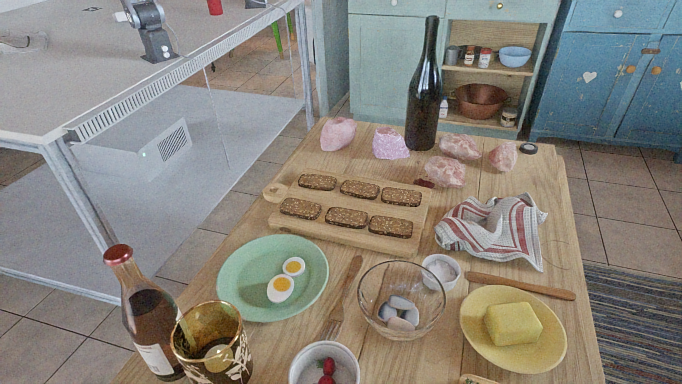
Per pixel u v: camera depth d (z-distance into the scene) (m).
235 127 2.184
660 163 2.179
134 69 1.195
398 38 2.222
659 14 1.811
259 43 4.019
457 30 2.411
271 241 0.741
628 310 1.468
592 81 2.041
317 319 0.625
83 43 1.396
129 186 1.784
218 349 0.554
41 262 1.442
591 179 2.090
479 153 0.938
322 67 2.521
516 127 2.342
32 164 2.378
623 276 1.583
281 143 2.482
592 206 1.925
